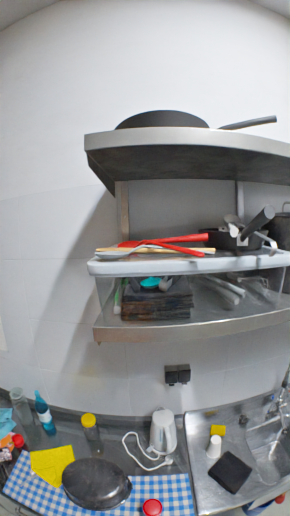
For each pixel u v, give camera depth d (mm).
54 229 925
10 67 808
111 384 1019
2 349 998
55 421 962
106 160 548
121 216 923
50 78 837
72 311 970
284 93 851
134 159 562
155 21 804
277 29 783
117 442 889
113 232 930
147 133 447
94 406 1039
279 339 1004
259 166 590
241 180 852
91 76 846
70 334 984
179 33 816
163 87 860
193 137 448
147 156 540
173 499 549
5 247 932
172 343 991
